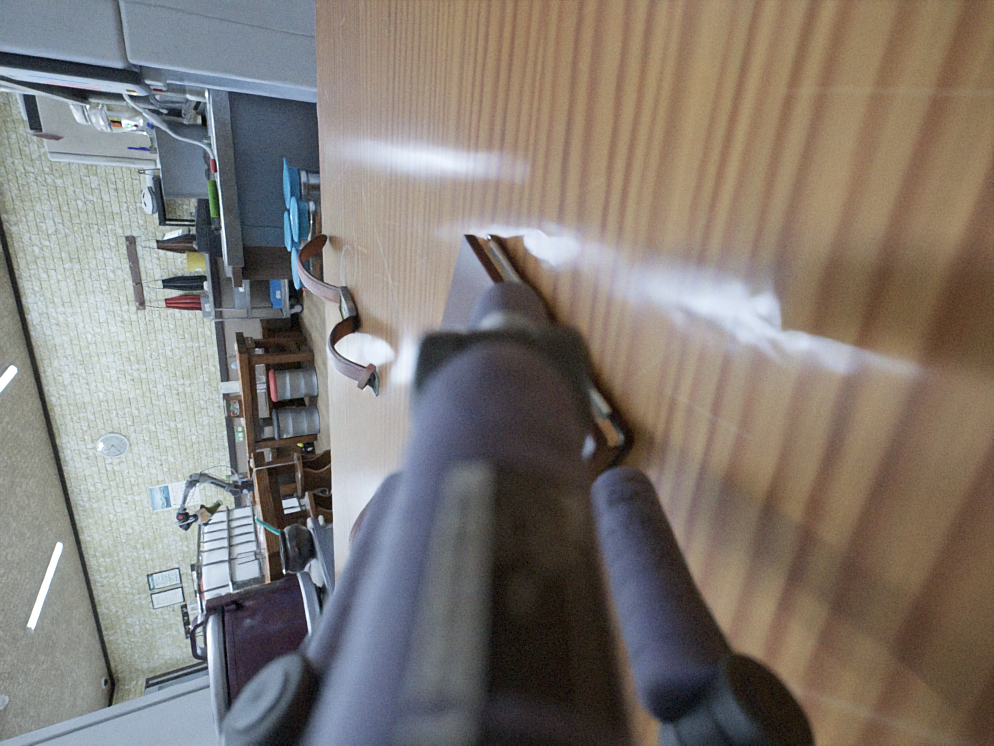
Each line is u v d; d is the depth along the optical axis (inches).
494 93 7.00
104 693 260.93
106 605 258.93
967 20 2.66
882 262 3.10
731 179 3.95
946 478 2.92
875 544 3.28
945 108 2.77
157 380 233.71
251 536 181.38
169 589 270.86
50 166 191.84
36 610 185.72
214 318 216.07
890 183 3.03
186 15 29.33
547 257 6.24
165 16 28.93
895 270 3.05
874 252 3.14
